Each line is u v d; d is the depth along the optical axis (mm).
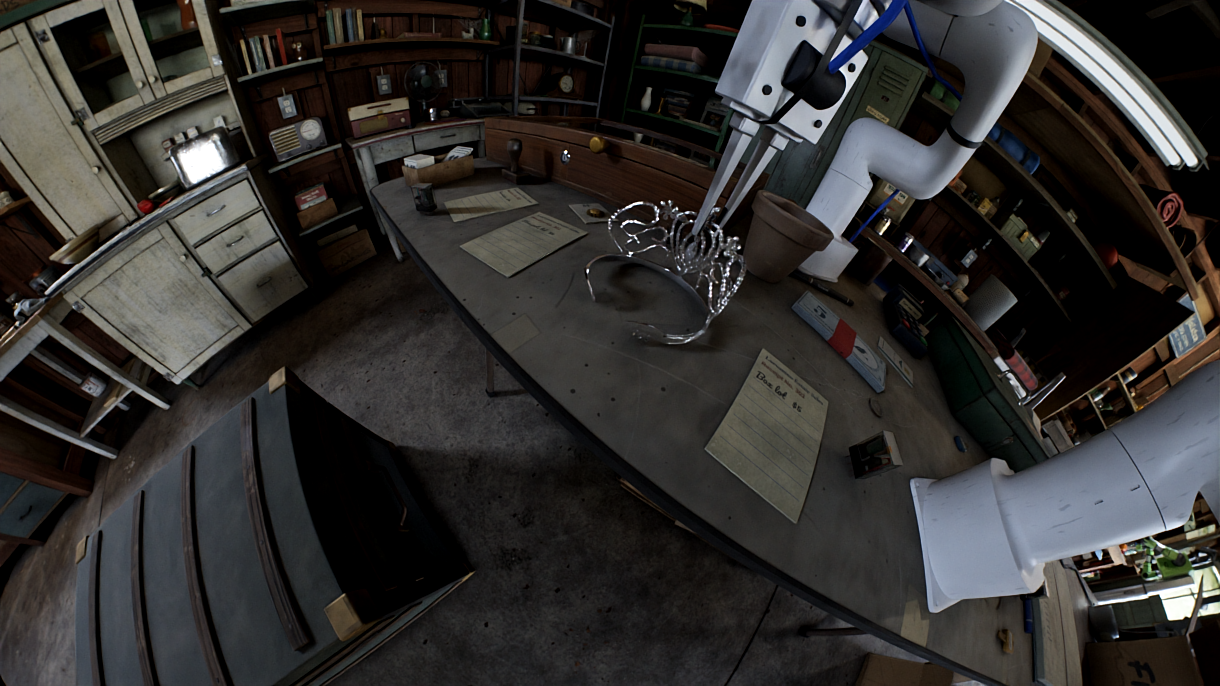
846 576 90
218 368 492
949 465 149
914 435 175
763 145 141
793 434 160
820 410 178
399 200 308
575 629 443
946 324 287
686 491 128
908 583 76
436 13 702
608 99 2067
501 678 305
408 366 871
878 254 385
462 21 885
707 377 185
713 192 173
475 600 443
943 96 438
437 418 774
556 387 159
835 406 186
